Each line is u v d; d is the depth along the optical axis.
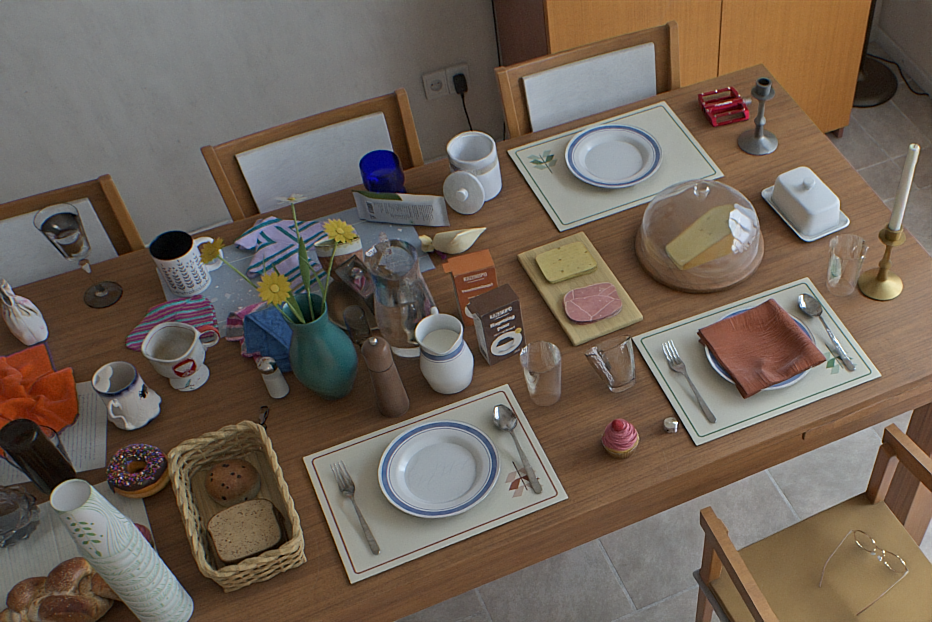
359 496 1.812
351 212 2.191
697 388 1.948
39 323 1.969
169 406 1.917
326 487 1.821
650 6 2.773
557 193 2.226
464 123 3.317
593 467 1.856
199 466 1.825
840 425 1.977
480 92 3.257
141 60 2.733
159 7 2.655
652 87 2.451
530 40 2.860
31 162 2.808
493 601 2.573
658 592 2.592
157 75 2.781
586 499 1.820
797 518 2.714
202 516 1.782
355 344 2.001
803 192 2.152
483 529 1.779
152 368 1.964
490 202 2.216
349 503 1.804
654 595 2.588
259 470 1.834
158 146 2.930
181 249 2.054
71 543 1.759
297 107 3.026
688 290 2.074
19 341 1.995
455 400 1.932
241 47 2.823
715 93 2.391
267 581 1.726
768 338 2.001
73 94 2.723
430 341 1.883
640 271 2.114
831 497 2.749
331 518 1.787
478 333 1.937
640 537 2.676
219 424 1.896
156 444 1.871
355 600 1.710
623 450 1.840
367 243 2.143
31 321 1.952
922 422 2.245
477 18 3.064
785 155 2.308
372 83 3.073
